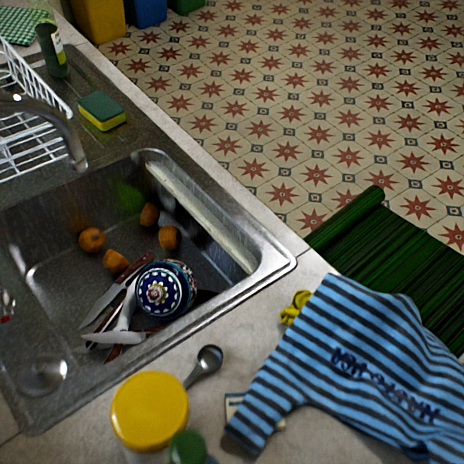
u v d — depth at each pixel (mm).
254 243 988
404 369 805
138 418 651
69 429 770
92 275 1148
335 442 760
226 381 815
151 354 838
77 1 2935
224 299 905
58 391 803
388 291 2003
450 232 2194
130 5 3084
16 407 787
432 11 3288
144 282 1022
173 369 827
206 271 1156
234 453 749
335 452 752
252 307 898
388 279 2037
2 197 1062
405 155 2489
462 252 2129
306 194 2328
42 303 1103
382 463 745
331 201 2302
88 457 747
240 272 1085
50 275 1147
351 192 2337
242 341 858
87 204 1151
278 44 3082
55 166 1120
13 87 1288
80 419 779
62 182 1082
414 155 2489
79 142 776
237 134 2583
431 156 2484
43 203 1082
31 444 758
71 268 1159
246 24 3215
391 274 2052
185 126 2618
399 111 2695
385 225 2211
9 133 1184
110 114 1178
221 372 824
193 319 880
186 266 1051
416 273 2057
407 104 2730
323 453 751
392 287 2015
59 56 1272
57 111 726
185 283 1014
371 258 2101
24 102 687
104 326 1030
